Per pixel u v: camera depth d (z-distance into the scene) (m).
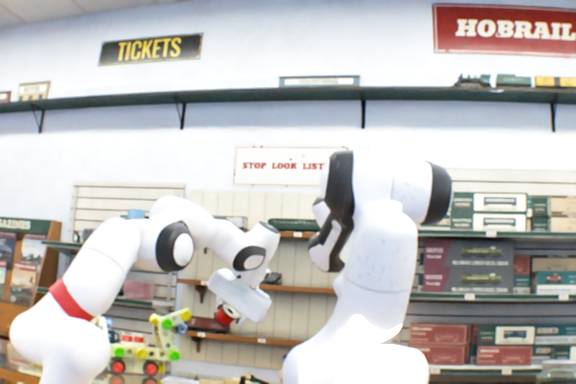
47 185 3.995
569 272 2.863
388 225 0.880
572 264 2.980
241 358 3.422
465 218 3.060
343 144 3.552
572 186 3.162
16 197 4.046
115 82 4.025
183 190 3.719
